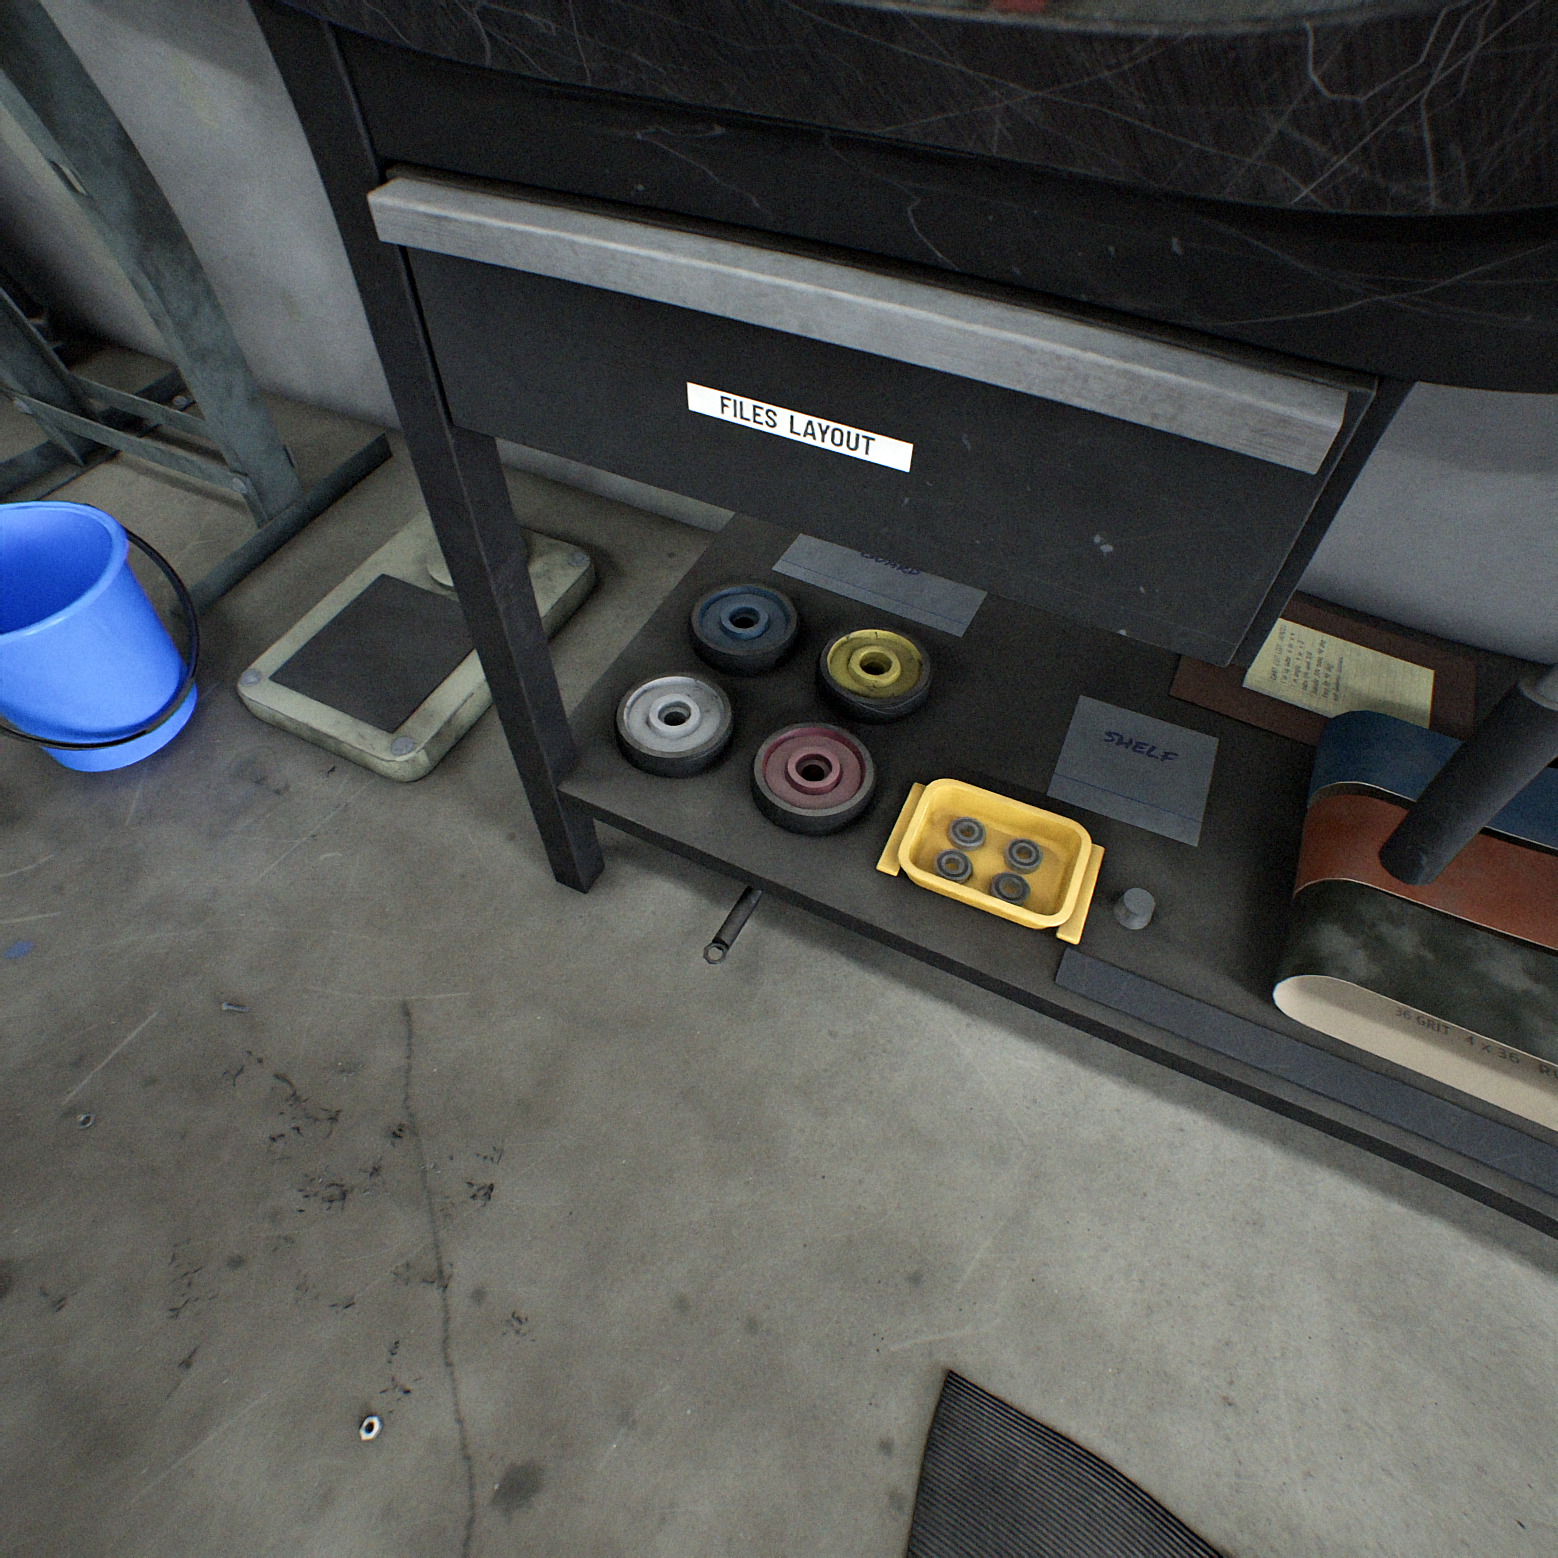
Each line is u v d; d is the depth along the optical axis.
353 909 1.113
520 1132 0.956
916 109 0.328
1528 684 0.349
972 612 1.105
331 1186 0.920
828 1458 0.784
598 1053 1.007
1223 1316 0.848
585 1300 0.861
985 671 1.048
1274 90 0.285
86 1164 0.931
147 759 1.251
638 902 1.119
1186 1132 0.953
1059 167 0.321
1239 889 0.877
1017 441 0.443
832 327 0.415
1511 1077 0.765
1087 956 0.831
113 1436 0.808
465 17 0.379
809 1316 0.853
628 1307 0.858
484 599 0.750
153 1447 0.801
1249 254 0.342
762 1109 0.971
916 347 0.404
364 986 1.053
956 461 0.466
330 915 1.108
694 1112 0.969
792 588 1.132
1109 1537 0.754
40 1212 0.908
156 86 1.396
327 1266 0.875
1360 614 1.107
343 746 1.214
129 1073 0.987
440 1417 0.801
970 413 0.443
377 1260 0.879
